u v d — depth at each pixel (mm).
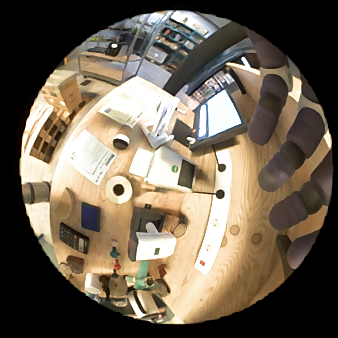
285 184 99
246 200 189
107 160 249
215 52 155
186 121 556
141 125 333
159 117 261
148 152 313
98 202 205
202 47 145
